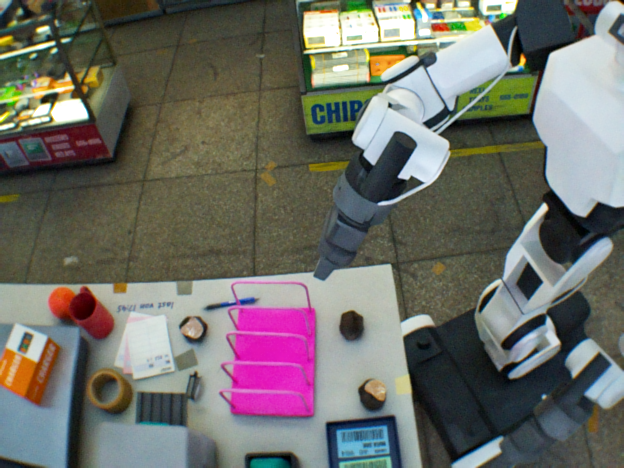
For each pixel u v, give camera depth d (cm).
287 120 270.7
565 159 78.7
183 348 105.1
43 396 87.4
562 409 69.1
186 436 76.5
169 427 77.5
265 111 276.6
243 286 115.9
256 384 97.6
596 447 146.2
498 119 260.7
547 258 108.9
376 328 107.2
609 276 195.1
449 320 172.1
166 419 87.0
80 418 91.9
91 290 115.4
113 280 207.9
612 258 200.9
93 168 255.4
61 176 252.7
